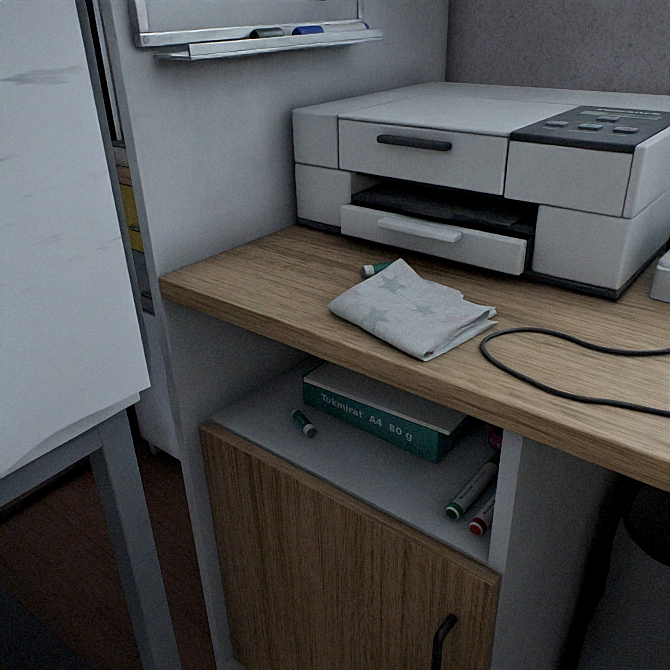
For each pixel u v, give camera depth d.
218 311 0.671
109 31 0.610
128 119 0.643
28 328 0.463
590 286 0.638
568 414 0.467
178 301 0.712
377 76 0.931
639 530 0.968
